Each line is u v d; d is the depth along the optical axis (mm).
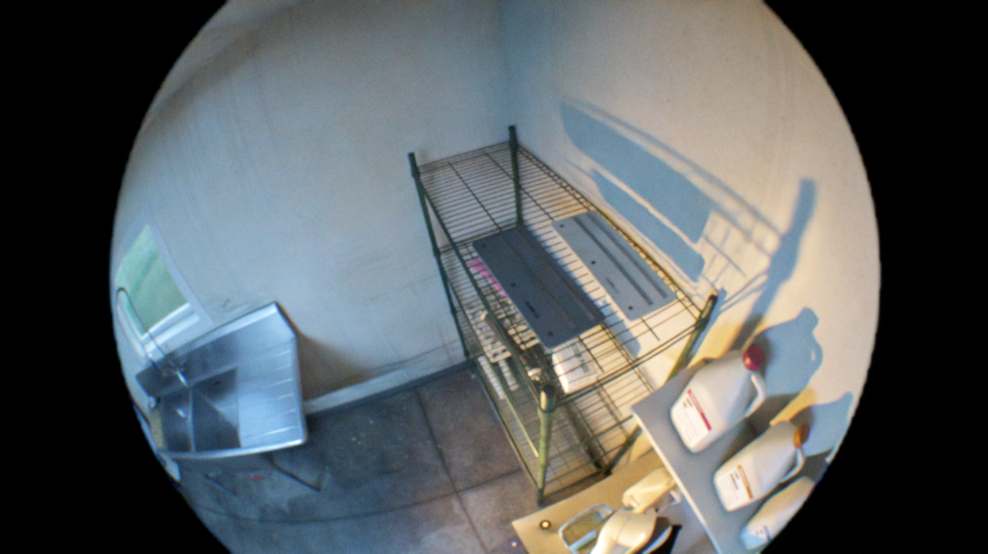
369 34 951
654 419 697
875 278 173
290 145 1100
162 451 863
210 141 884
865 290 222
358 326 1825
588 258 867
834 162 251
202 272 1191
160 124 609
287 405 1352
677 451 626
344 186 1319
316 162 1198
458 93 1257
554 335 721
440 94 1233
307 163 1183
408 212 1525
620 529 573
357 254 1549
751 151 455
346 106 1110
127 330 923
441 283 1869
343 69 1005
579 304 768
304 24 794
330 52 933
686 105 562
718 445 605
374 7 876
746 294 588
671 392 736
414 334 2037
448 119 1318
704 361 775
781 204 429
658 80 598
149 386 1194
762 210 483
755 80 357
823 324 369
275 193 1190
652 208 817
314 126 1101
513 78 1225
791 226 420
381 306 1803
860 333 237
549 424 666
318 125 1107
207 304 1296
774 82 313
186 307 1310
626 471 1049
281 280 1446
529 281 833
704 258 693
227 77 754
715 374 534
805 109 271
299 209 1286
